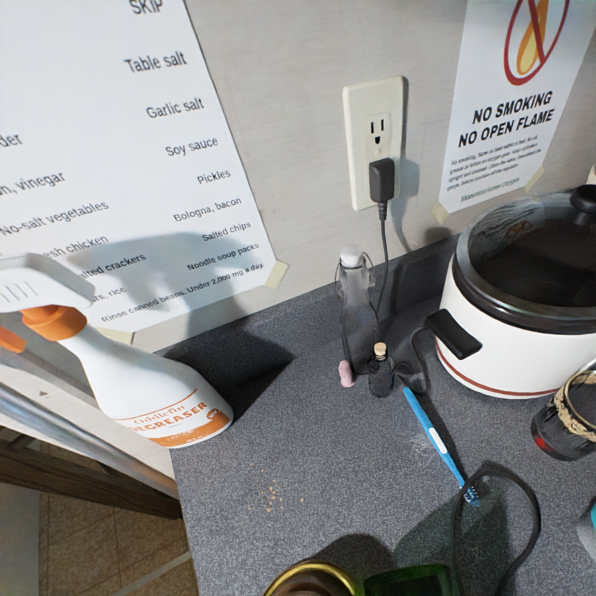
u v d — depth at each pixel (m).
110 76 0.206
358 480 0.384
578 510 0.360
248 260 0.351
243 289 0.375
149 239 0.286
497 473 0.376
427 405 0.440
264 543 0.348
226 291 0.365
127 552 1.158
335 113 0.289
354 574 0.330
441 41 0.291
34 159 0.216
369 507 0.366
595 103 0.447
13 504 1.151
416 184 0.392
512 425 0.421
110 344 0.276
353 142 0.312
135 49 0.204
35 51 0.185
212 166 0.270
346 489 0.378
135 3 0.191
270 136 0.277
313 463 0.397
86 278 0.284
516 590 0.319
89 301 0.232
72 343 0.250
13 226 0.235
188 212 0.287
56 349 0.316
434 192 0.416
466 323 0.354
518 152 0.439
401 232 0.438
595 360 0.360
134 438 0.441
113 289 0.302
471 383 0.422
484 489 0.375
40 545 1.177
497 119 0.382
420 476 0.385
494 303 0.311
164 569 1.123
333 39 0.251
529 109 0.395
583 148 0.505
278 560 0.338
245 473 0.392
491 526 0.353
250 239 0.334
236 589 0.324
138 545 1.171
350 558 0.338
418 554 0.339
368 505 0.368
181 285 0.333
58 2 0.178
